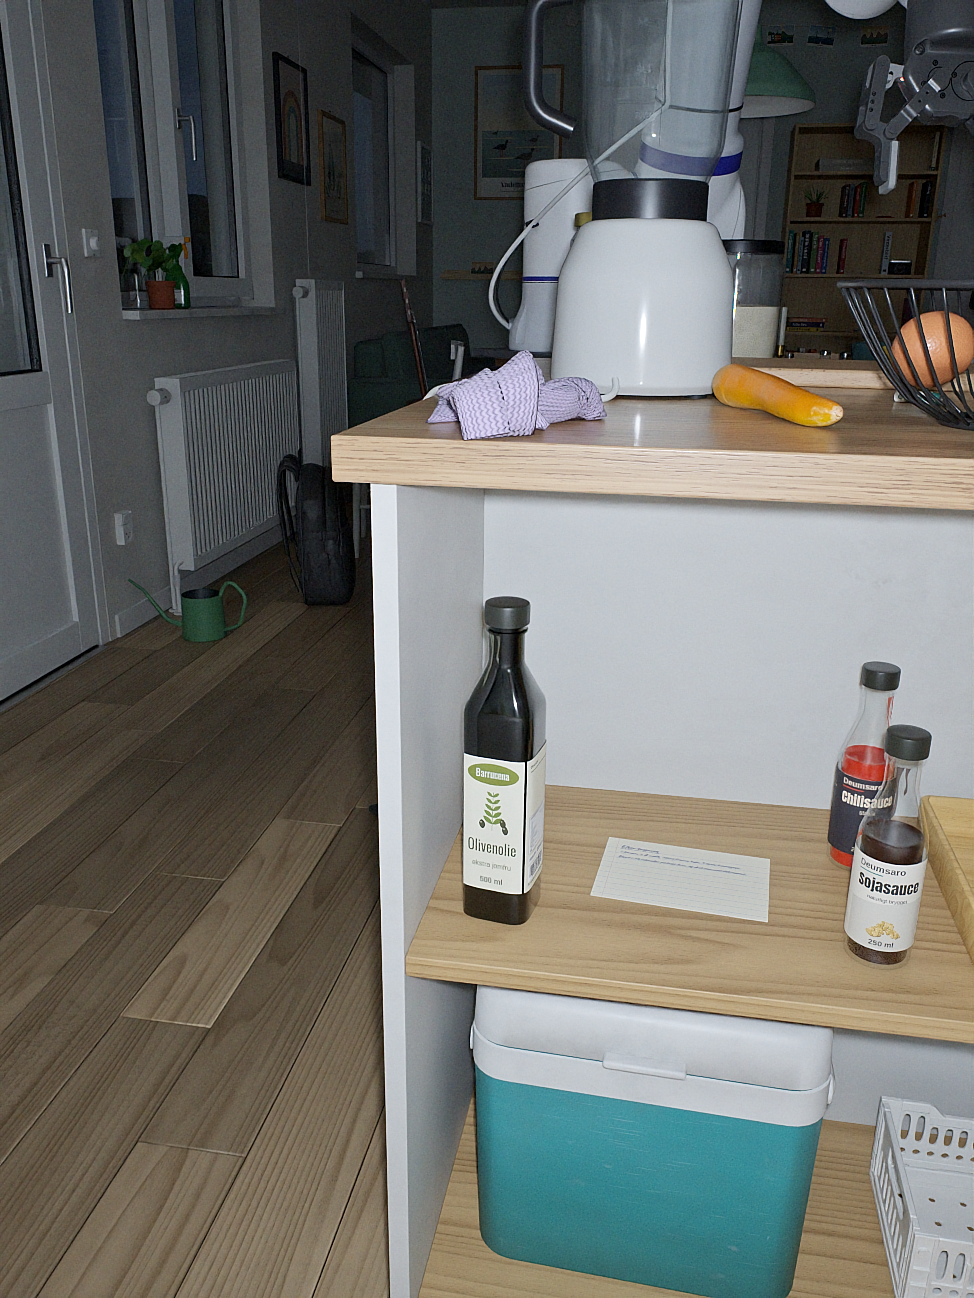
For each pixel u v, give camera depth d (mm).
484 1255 1000
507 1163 955
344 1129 1303
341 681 2799
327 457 4569
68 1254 1129
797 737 1038
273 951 1652
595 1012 886
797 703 1028
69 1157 1255
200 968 1608
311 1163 1252
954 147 5963
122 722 2514
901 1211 974
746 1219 920
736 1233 927
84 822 2042
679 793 1079
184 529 3314
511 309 6666
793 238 6059
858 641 998
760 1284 941
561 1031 895
